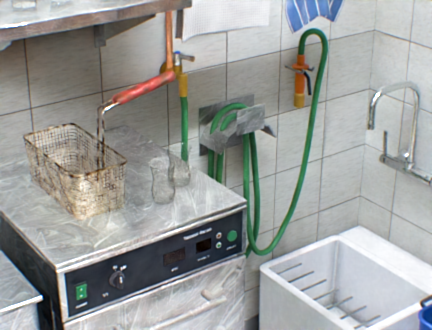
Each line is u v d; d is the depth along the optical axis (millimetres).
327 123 2629
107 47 2044
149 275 1667
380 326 2344
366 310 2758
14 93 1936
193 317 1699
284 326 2588
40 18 1594
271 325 2651
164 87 2193
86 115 2079
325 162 2691
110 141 2047
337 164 2731
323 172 2703
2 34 1545
